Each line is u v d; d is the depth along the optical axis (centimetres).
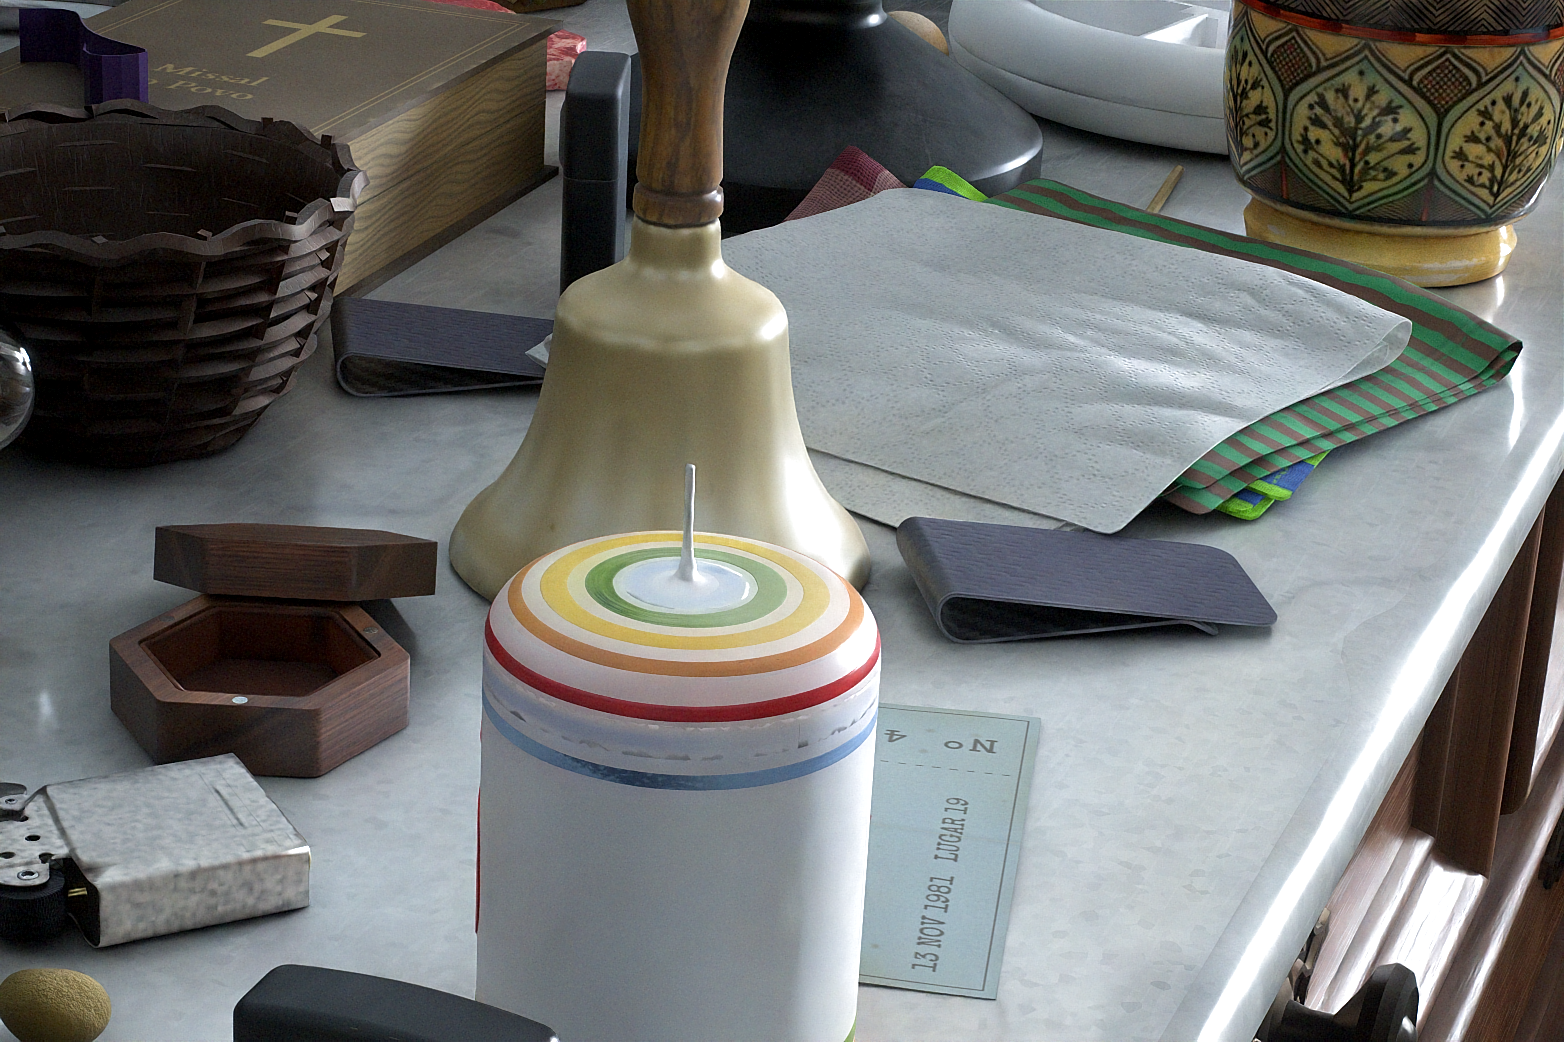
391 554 61.1
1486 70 82.0
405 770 57.4
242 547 60.1
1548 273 86.9
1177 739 60.1
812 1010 45.7
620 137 78.3
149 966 50.9
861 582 65.4
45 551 65.2
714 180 63.1
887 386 72.4
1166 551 67.1
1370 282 80.3
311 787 56.6
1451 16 81.3
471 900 53.3
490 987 46.3
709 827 43.7
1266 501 70.5
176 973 50.8
